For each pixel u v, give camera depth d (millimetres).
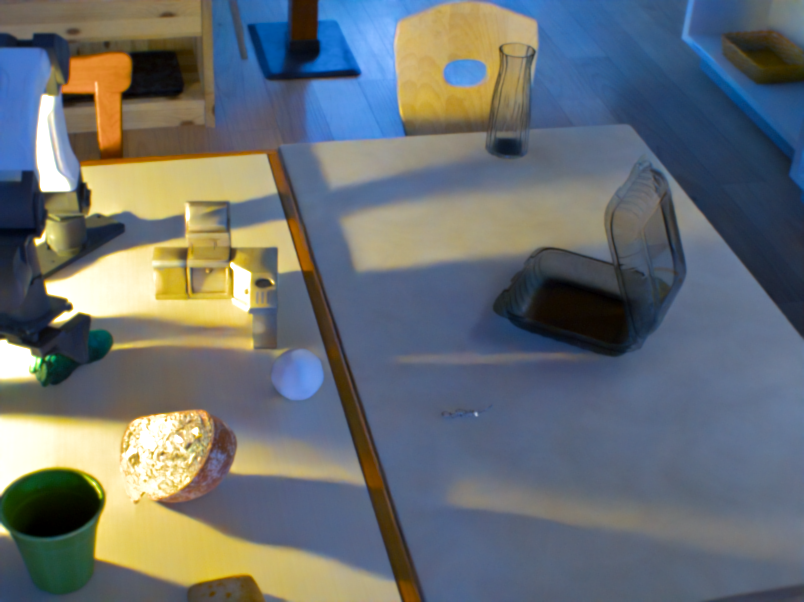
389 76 4418
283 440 1664
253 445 1653
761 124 4225
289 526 1535
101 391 1727
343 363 1807
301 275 1986
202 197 2169
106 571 1458
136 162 2262
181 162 2267
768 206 3797
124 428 1667
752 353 1895
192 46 4293
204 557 1485
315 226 2133
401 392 1779
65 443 1636
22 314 1636
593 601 1475
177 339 1833
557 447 1698
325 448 1655
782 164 4027
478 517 1582
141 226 2083
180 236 2063
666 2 5158
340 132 4050
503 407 1763
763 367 1868
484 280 2023
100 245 2025
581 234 2154
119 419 1681
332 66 4427
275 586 1454
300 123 4089
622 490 1634
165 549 1492
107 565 1466
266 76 4349
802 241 3638
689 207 2249
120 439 1649
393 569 1487
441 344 1877
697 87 4479
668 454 1697
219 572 1467
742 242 3615
